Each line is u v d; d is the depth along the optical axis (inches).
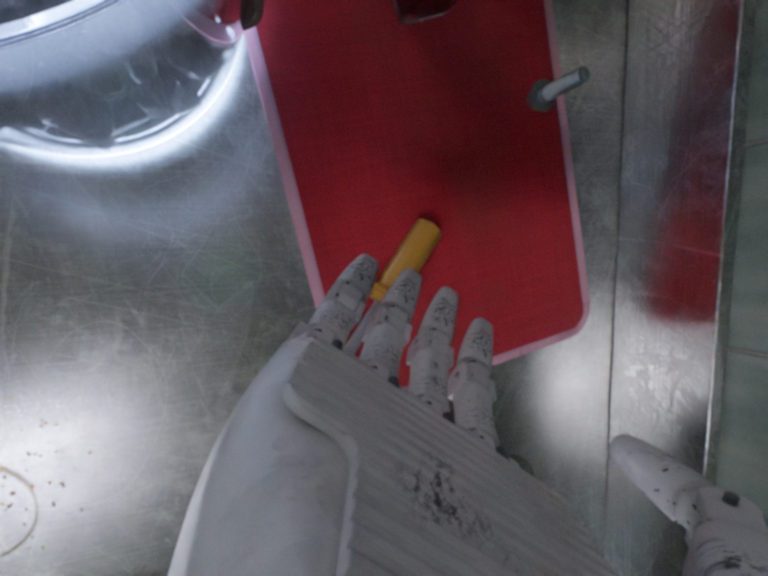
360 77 11.69
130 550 11.68
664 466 4.58
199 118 10.81
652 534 14.88
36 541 10.96
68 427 10.84
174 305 11.21
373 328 5.91
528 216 13.84
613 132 14.62
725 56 11.52
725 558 3.20
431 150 12.57
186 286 11.23
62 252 10.31
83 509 11.19
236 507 1.97
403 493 2.27
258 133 11.27
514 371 14.69
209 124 10.90
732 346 12.56
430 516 2.27
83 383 10.81
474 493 2.77
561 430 15.65
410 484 2.41
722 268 12.07
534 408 15.15
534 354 14.85
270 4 10.79
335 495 2.08
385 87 11.92
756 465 12.22
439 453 2.97
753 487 12.34
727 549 3.28
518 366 14.71
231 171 11.19
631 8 14.00
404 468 2.55
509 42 12.86
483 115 12.91
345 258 12.22
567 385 15.46
